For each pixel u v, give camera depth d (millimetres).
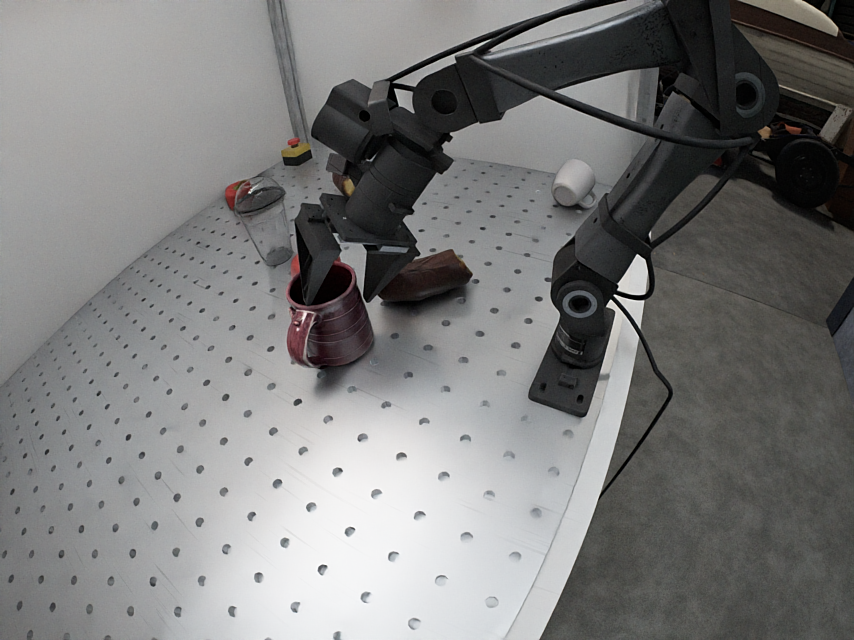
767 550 825
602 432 400
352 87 329
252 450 415
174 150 811
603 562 966
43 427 430
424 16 753
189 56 723
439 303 577
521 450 395
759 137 210
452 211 777
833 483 900
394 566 313
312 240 379
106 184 667
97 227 680
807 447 1047
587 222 375
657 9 184
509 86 268
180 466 395
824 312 1573
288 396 472
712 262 2000
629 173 315
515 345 514
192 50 722
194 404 468
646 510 1065
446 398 455
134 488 366
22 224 498
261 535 336
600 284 376
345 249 718
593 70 237
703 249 2105
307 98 1087
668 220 2377
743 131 210
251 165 1067
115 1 483
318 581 302
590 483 358
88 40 477
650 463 1190
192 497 365
